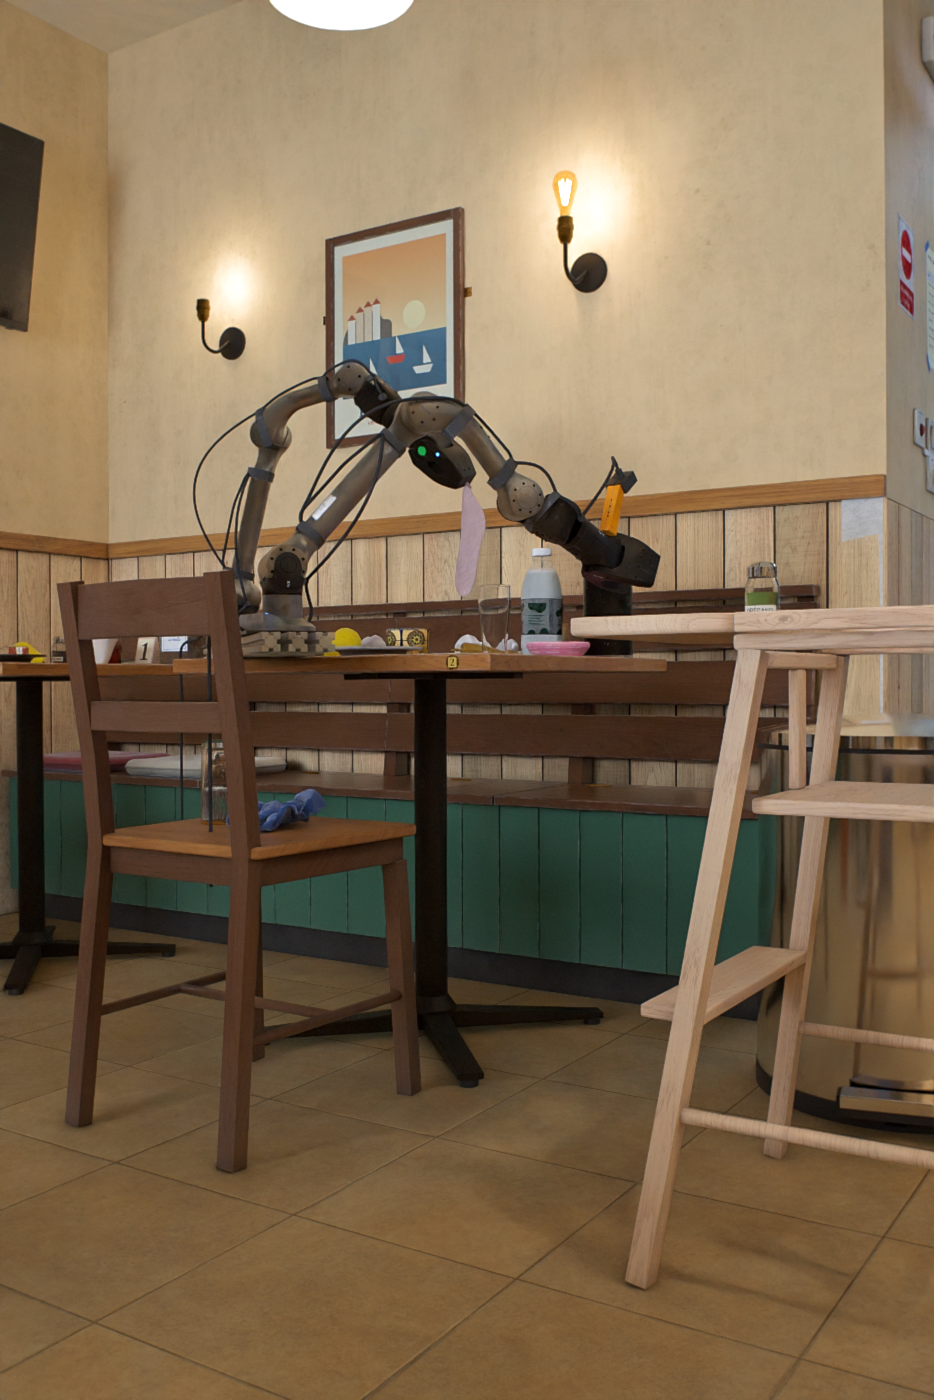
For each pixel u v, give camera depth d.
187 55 3.911
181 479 3.949
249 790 1.820
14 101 3.797
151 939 3.430
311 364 3.662
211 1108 2.062
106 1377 1.254
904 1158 1.301
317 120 3.638
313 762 3.681
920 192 3.072
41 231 3.889
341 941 3.152
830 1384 1.235
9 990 2.812
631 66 3.105
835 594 2.859
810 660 1.600
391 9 2.492
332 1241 1.566
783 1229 1.593
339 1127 1.973
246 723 1.813
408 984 2.121
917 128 3.049
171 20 3.896
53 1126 1.976
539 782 3.202
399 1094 2.131
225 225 3.835
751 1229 1.594
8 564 3.799
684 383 3.046
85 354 4.040
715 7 2.985
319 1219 1.632
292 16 2.492
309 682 3.601
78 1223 1.618
